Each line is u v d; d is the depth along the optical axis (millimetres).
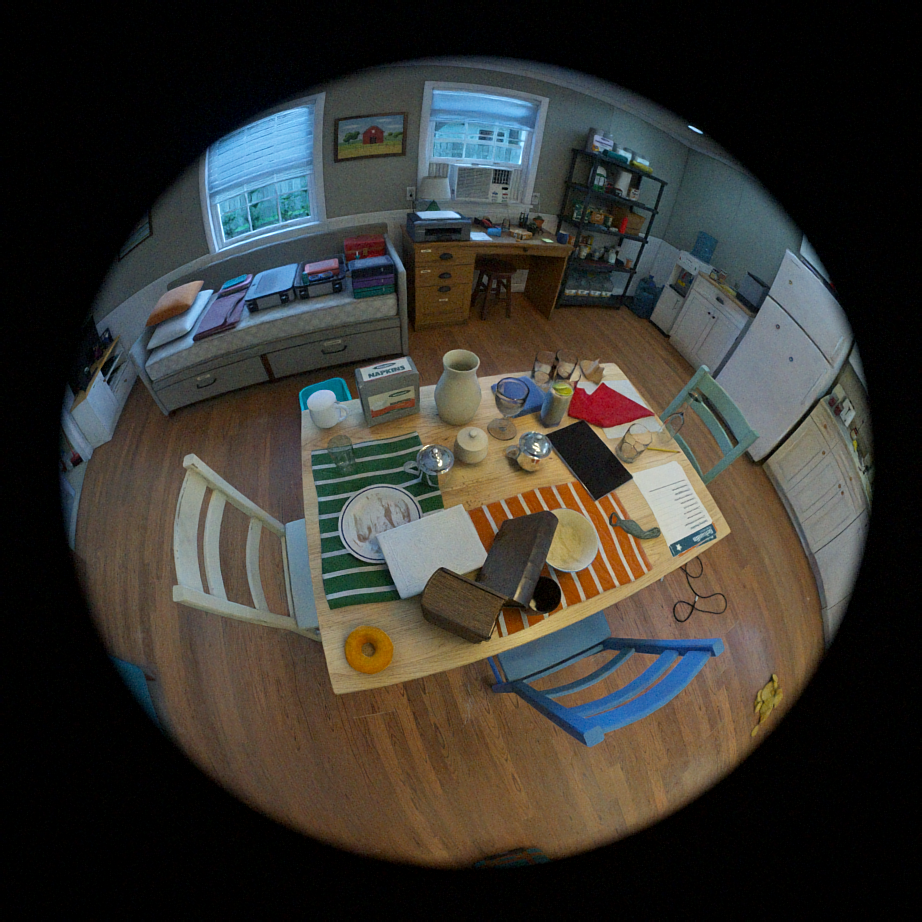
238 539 1394
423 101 1247
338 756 900
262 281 1722
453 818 765
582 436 950
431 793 847
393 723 1031
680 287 2634
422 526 702
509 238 2077
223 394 1947
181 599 433
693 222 2264
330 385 1911
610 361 2510
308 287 1687
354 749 935
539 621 646
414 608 646
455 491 818
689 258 2258
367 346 2041
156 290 1585
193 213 1276
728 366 2005
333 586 648
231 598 1221
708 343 2393
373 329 1949
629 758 934
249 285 1848
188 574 499
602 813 738
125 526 1266
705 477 1082
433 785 873
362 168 1655
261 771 744
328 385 1903
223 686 964
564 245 2149
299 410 1908
